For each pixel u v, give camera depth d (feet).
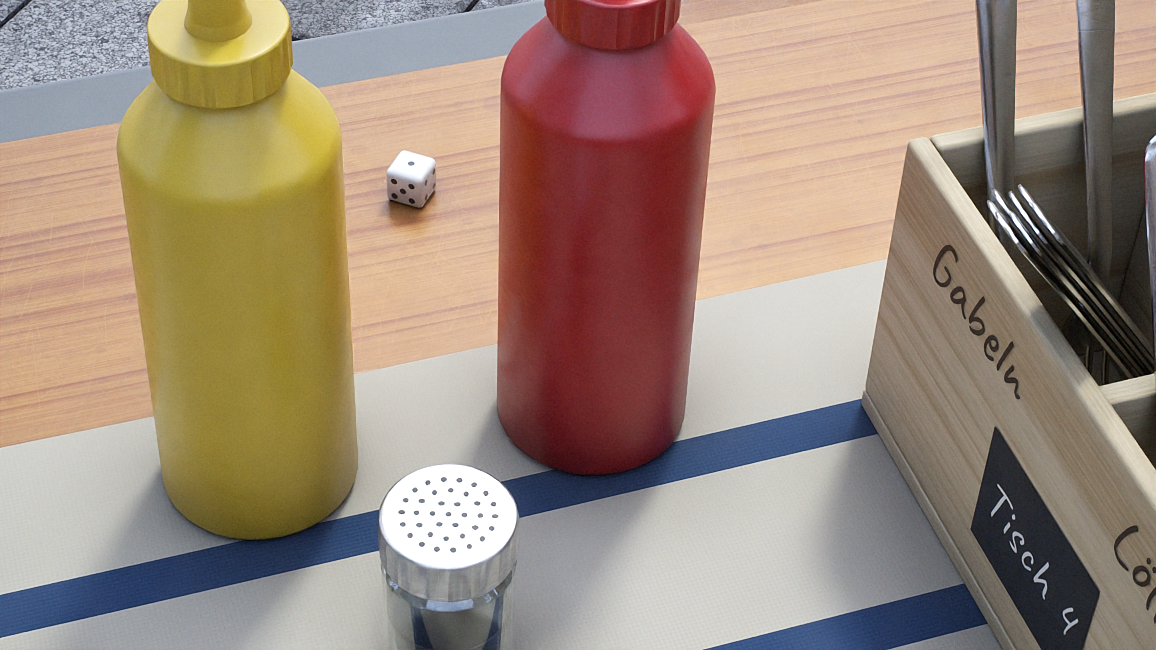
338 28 7.384
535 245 2.374
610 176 2.274
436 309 2.797
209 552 2.496
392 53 4.588
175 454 2.450
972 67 3.187
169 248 2.215
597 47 2.218
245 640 2.409
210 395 2.345
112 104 4.442
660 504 2.567
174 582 2.464
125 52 7.261
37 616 2.425
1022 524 2.314
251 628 2.421
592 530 2.536
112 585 2.459
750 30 3.233
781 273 2.864
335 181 2.243
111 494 2.556
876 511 2.570
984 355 2.325
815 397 2.698
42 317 2.765
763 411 2.679
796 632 2.440
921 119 3.098
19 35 7.307
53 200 2.921
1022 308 2.224
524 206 2.352
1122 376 2.696
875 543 2.536
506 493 2.250
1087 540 2.182
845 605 2.470
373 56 4.579
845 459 2.627
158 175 2.169
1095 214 2.471
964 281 2.336
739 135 3.061
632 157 2.260
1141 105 2.461
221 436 2.386
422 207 2.934
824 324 2.792
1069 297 2.119
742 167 3.013
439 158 3.006
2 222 2.887
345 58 4.571
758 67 3.171
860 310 2.813
